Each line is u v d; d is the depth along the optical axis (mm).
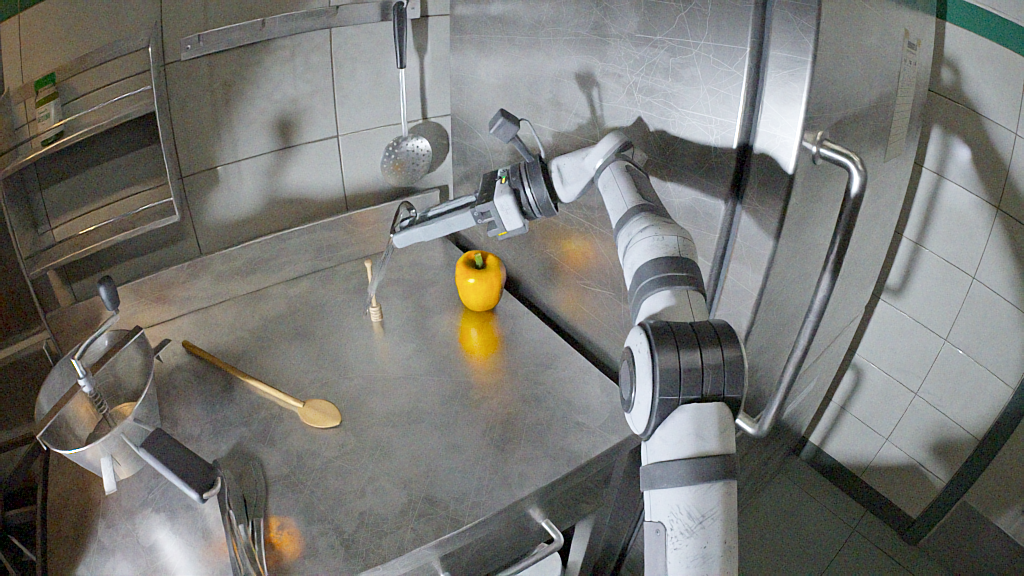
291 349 695
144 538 367
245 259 786
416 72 853
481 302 767
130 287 652
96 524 351
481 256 779
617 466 666
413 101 878
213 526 415
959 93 769
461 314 793
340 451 543
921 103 666
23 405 498
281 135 756
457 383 659
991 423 831
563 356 714
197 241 736
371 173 896
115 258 633
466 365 691
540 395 645
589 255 669
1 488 315
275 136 750
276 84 708
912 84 576
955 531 919
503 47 689
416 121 902
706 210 482
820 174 429
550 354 717
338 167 850
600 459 571
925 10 529
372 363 683
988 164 753
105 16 445
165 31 537
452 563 503
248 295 810
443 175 994
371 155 879
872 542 1143
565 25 566
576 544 818
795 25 333
